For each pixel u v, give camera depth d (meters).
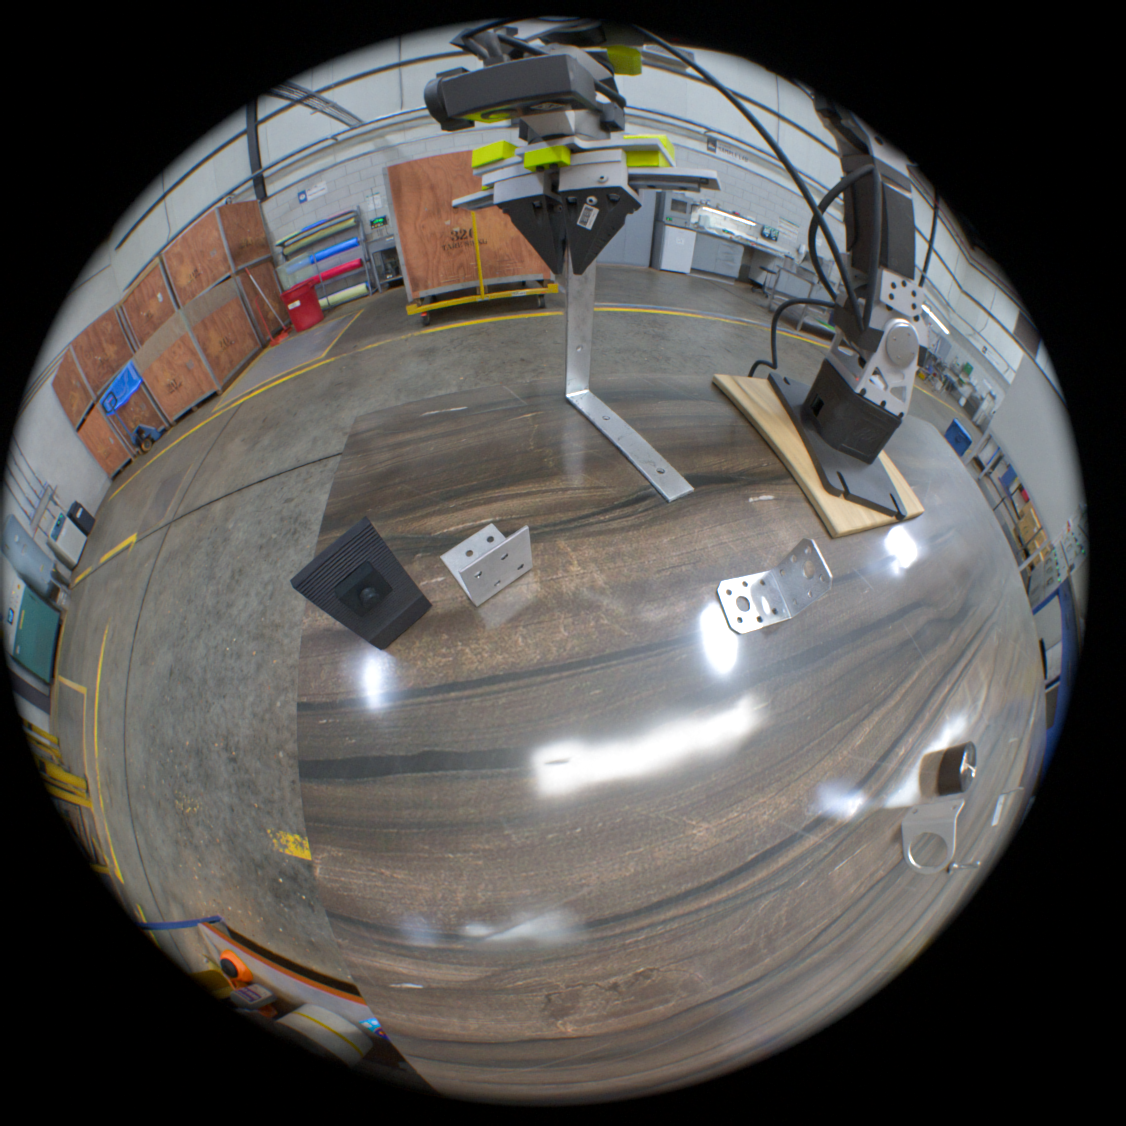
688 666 0.164
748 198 2.568
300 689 0.158
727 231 3.102
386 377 1.790
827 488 0.214
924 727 0.114
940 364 2.940
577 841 0.121
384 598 0.148
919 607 0.165
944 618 0.155
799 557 0.161
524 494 0.228
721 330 2.241
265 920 0.343
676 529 0.210
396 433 0.274
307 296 2.699
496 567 0.168
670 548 0.203
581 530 0.211
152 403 1.824
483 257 1.838
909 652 0.148
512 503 0.224
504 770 0.141
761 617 0.174
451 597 0.189
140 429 1.942
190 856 0.376
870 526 0.202
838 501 0.212
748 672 0.159
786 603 0.176
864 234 0.074
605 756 0.143
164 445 2.050
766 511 0.218
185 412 2.410
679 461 0.244
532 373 1.680
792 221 2.713
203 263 1.362
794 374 1.886
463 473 0.241
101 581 1.069
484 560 0.156
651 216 3.033
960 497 0.246
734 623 0.173
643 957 0.078
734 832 0.114
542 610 0.184
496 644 0.175
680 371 1.720
